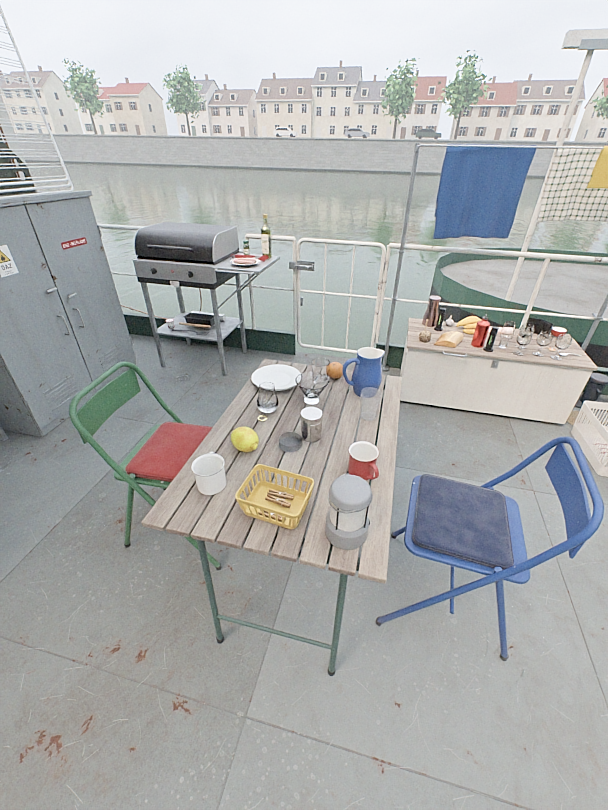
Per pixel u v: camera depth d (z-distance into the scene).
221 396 2.683
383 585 1.528
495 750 1.110
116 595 1.473
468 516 1.221
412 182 2.290
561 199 2.117
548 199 2.126
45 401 2.234
